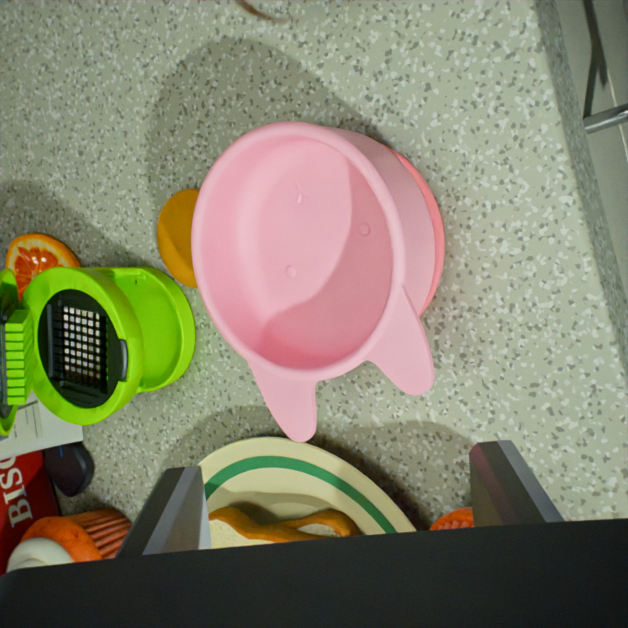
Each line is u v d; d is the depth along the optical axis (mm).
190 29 468
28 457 582
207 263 419
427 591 102
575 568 104
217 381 498
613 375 370
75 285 459
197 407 510
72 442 569
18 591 111
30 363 459
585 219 369
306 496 461
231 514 463
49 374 484
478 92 383
